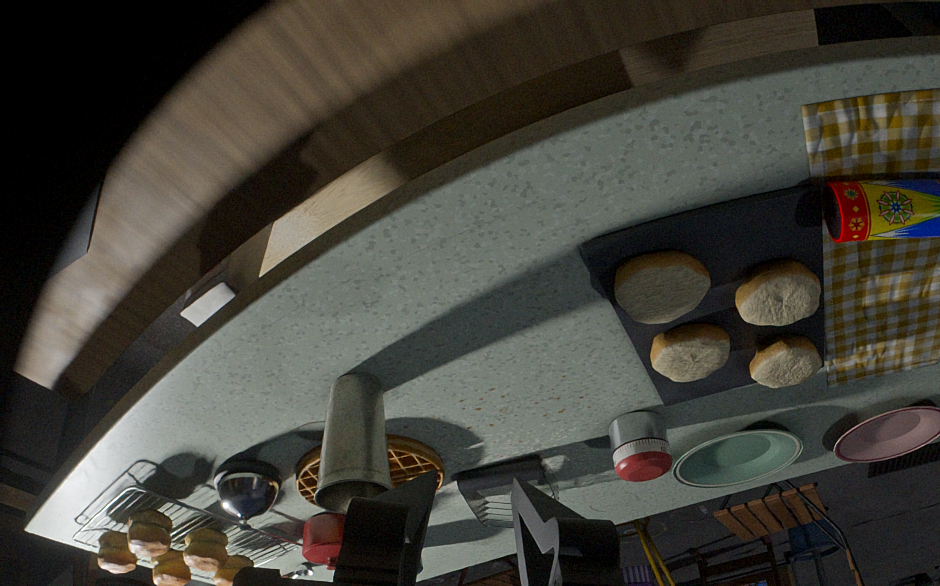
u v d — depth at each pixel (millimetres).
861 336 576
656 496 907
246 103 247
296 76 247
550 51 302
